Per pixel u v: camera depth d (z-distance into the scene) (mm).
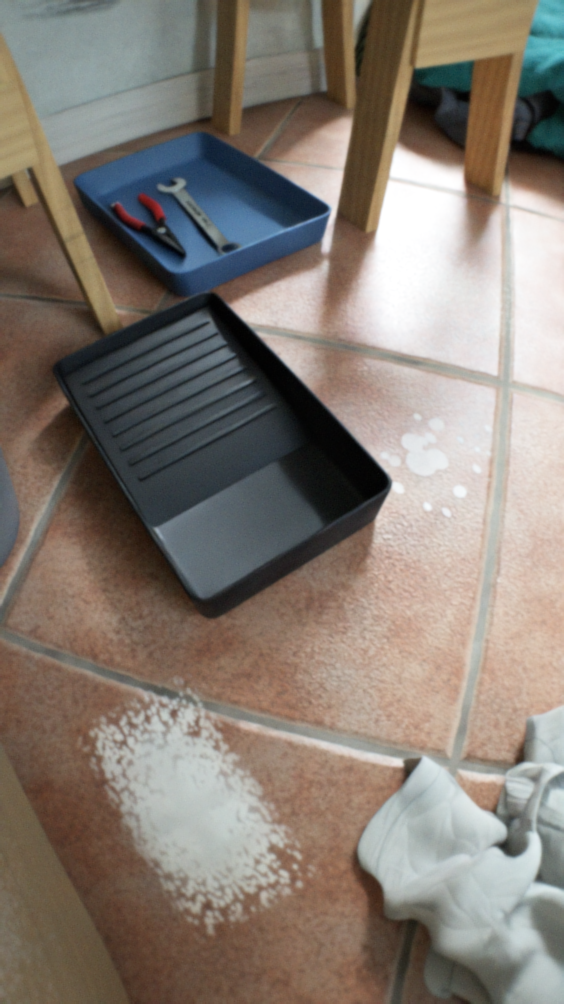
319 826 381
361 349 601
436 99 863
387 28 511
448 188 774
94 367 546
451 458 534
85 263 534
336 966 327
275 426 529
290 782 398
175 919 344
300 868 365
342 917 345
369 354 597
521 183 796
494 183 747
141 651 447
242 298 641
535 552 486
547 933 314
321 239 687
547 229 731
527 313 636
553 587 469
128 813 384
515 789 363
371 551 489
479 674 435
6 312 645
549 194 785
